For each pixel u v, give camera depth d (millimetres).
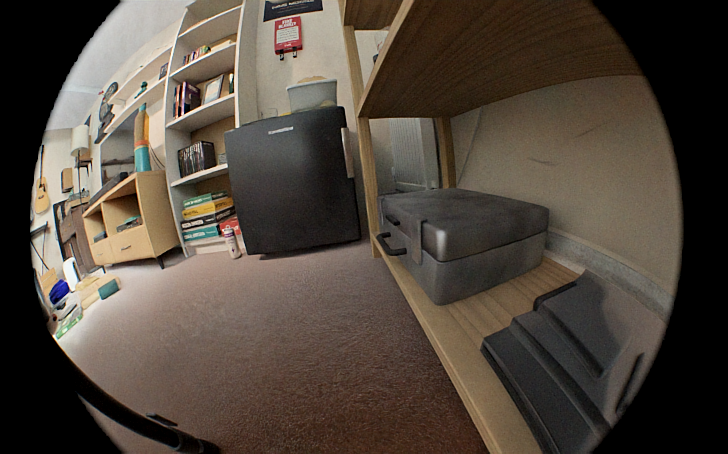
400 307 385
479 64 189
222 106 745
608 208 134
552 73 137
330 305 421
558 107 187
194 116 711
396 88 313
